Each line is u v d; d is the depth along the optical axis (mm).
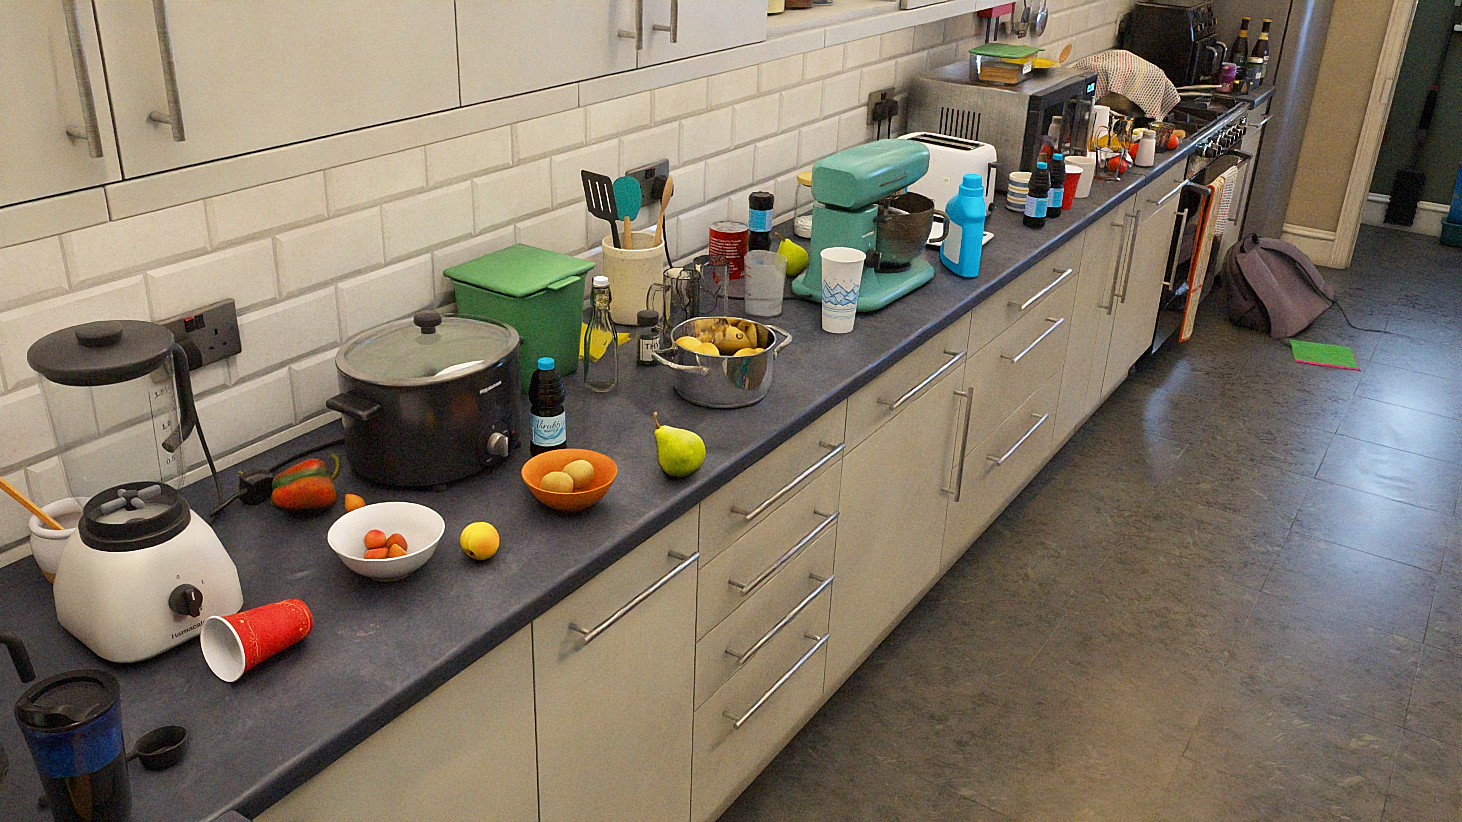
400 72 1594
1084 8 4787
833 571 2534
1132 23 5144
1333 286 5731
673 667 2051
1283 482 3955
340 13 1492
